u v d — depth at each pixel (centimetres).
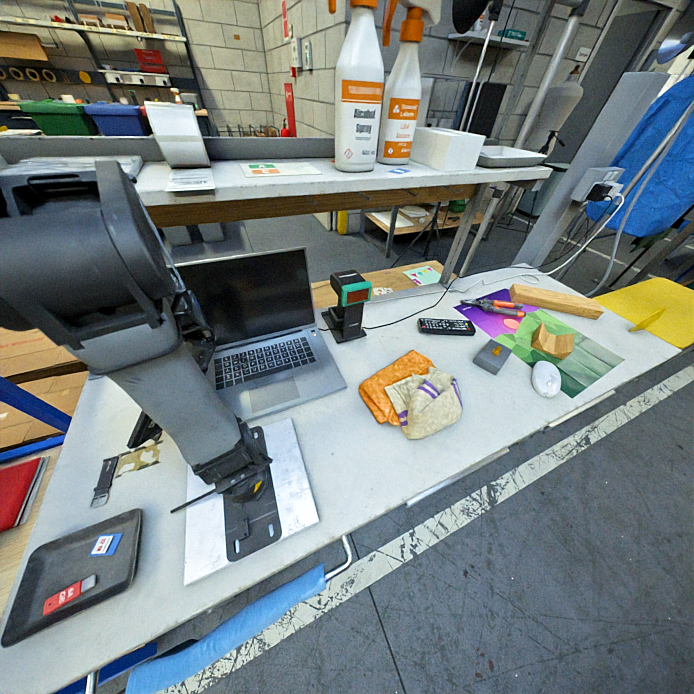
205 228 252.1
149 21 302.6
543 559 93.8
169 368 20.3
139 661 60.3
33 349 102.2
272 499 38.2
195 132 32.8
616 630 81.9
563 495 109.5
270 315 60.2
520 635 80.1
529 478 113.7
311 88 262.0
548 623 82.3
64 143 34.1
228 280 52.6
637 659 77.8
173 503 38.9
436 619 81.6
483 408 53.6
